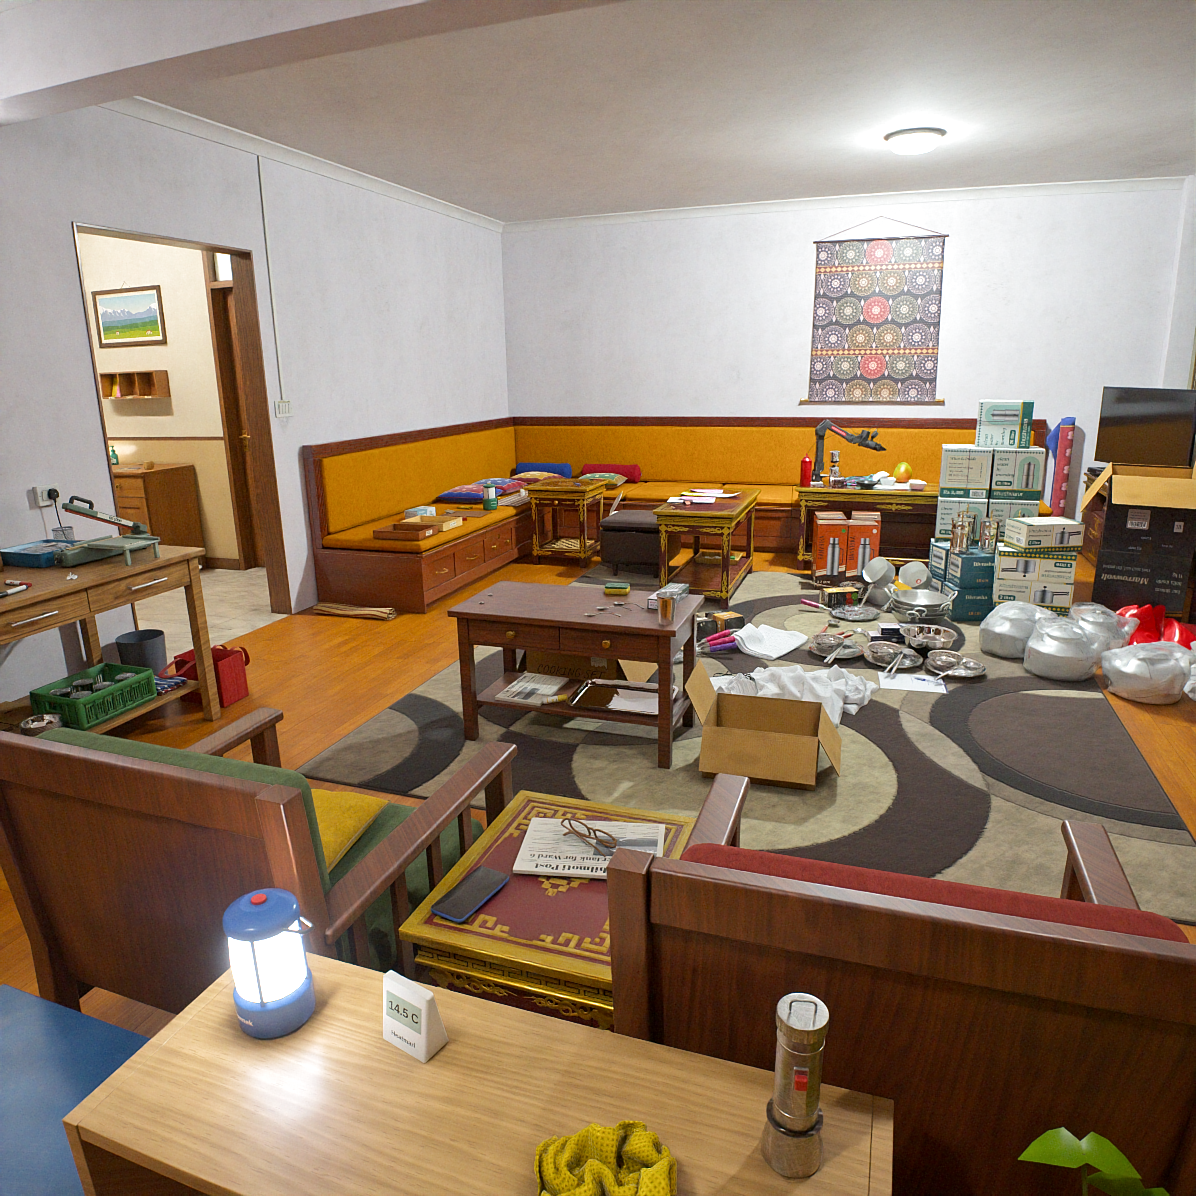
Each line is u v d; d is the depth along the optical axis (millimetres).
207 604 5410
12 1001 1397
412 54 3359
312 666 4212
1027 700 3574
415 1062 949
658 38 3254
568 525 7079
